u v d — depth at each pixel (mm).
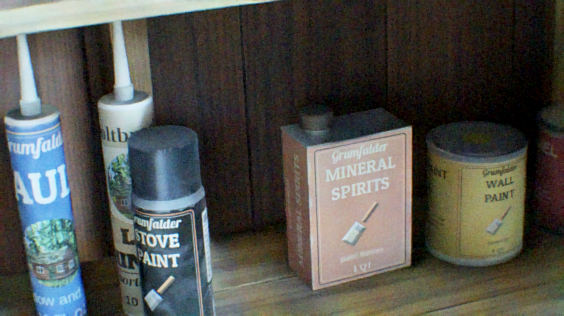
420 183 1351
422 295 988
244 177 1260
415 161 1336
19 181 888
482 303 966
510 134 1047
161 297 889
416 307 967
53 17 703
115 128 895
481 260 1035
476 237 1025
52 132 877
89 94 1162
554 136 1057
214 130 1224
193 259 881
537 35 1333
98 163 1193
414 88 1297
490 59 1320
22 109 877
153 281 886
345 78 1259
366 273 1027
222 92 1210
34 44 1113
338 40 1237
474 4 1283
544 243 1078
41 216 897
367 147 975
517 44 1327
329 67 1246
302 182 976
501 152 998
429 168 1040
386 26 1254
